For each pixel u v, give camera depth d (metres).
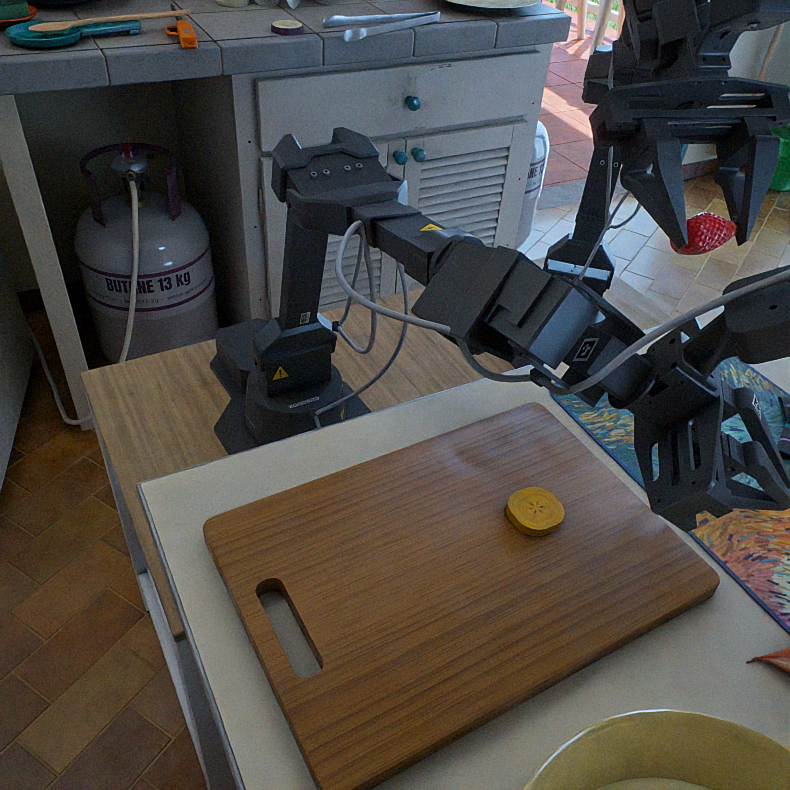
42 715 1.287
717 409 0.432
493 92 1.771
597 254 1.072
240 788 0.482
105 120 1.944
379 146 1.713
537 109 1.887
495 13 1.687
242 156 1.596
